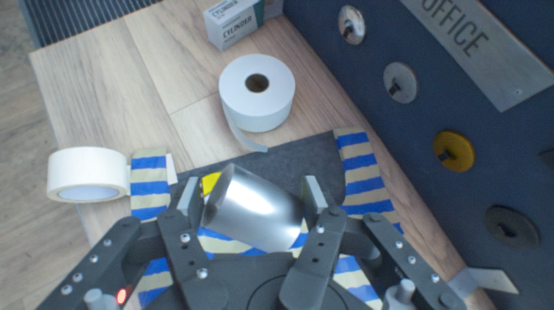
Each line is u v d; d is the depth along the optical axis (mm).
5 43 1171
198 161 387
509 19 190
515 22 188
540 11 174
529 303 294
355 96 419
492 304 350
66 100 403
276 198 154
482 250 320
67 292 81
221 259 101
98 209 354
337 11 357
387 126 384
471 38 216
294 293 77
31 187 969
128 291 106
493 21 196
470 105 251
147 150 377
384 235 114
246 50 456
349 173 387
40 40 1185
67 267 890
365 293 294
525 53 188
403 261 99
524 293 293
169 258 98
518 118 216
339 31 375
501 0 189
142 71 429
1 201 944
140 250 117
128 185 361
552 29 173
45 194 965
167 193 361
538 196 231
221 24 396
